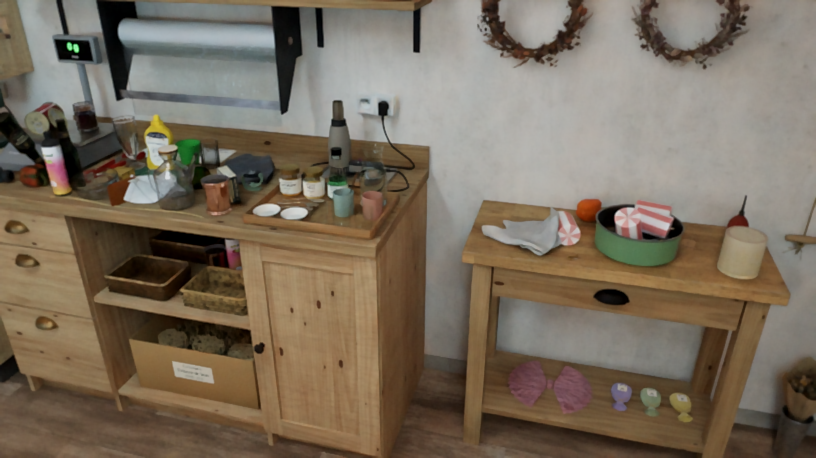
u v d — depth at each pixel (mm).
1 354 2494
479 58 2022
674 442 2020
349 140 2121
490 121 2103
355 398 2015
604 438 2277
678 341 2268
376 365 1919
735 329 1796
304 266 1829
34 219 2048
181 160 2150
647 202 1892
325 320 1907
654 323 2263
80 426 2329
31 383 2484
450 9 1980
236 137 2378
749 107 1867
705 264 1812
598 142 2035
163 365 2298
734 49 1811
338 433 2096
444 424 2342
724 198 2003
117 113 2504
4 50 2374
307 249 1799
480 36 1991
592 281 1853
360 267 1776
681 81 1888
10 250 2146
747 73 1829
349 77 2171
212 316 2067
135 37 2164
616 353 2361
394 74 2123
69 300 2174
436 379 2570
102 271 2201
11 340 2365
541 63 1914
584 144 2051
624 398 2166
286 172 1940
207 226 1830
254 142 2366
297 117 2293
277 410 2128
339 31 2109
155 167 2192
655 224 1801
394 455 2207
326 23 2109
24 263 2119
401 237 1987
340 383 2004
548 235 1902
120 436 2285
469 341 2060
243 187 2071
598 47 1910
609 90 1956
